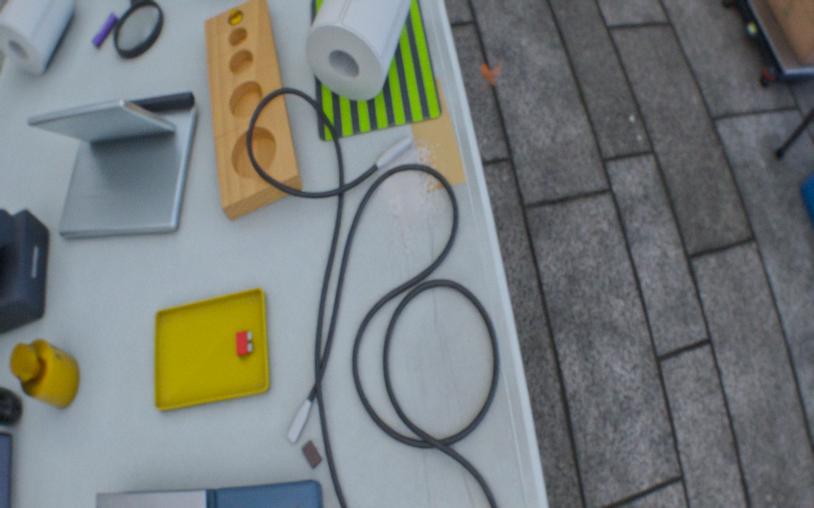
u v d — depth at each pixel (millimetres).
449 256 490
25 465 418
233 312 471
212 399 434
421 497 418
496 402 444
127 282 484
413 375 453
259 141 527
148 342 463
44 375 398
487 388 448
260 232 500
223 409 443
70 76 585
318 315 465
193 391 446
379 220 503
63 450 425
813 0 1291
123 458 425
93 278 486
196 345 460
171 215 493
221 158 500
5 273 432
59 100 572
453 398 446
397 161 523
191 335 463
